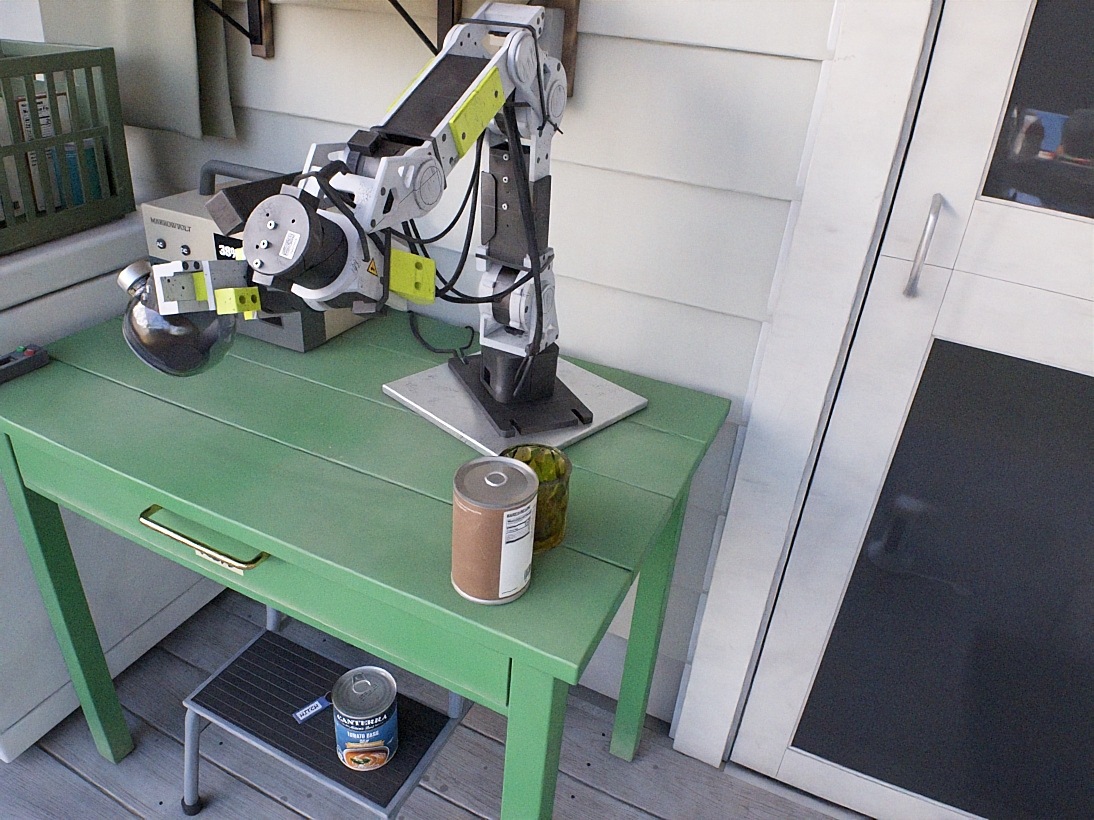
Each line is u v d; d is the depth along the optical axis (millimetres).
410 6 1075
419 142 708
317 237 556
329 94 1196
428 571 725
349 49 1153
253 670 1217
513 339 965
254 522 770
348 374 1059
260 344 1120
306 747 1104
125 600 1413
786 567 1249
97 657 1215
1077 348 886
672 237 1055
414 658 786
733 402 1114
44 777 1271
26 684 1249
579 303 1164
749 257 1020
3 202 1048
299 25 1175
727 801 1349
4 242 1064
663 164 1014
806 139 927
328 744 1112
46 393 957
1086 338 877
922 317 951
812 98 912
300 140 1265
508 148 864
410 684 1521
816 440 1081
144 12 1173
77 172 1171
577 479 875
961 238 895
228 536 841
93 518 966
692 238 1043
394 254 644
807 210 940
